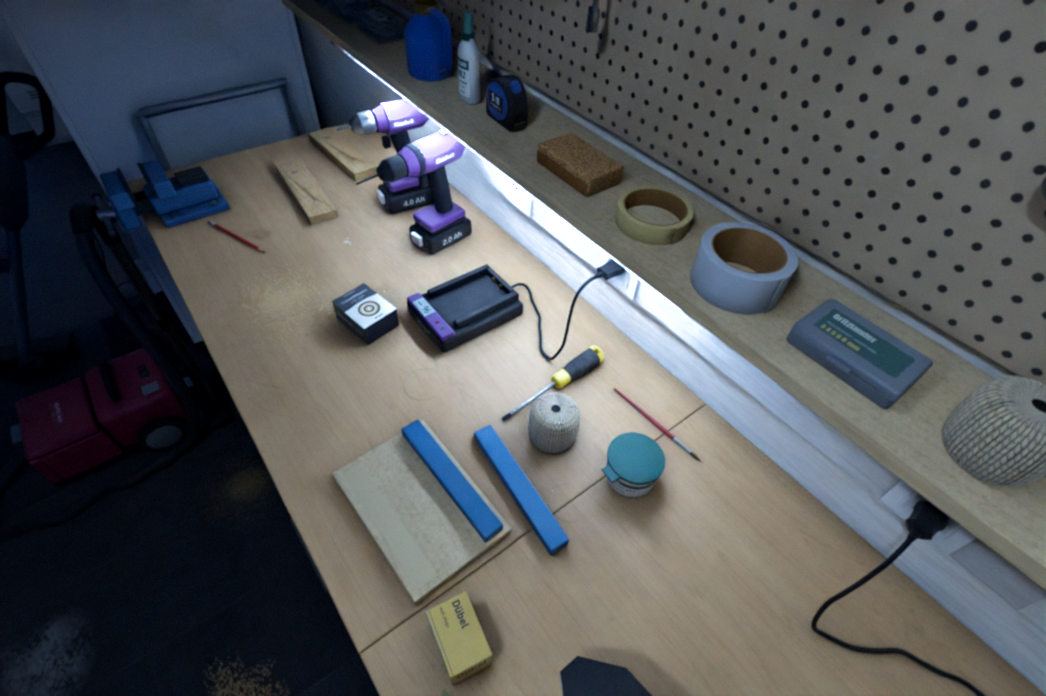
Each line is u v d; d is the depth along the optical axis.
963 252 0.496
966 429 0.452
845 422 0.501
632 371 0.942
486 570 0.706
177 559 1.568
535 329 0.999
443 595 0.683
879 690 0.634
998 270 0.481
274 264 1.087
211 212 1.179
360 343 0.957
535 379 0.921
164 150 1.596
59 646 1.409
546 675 0.629
